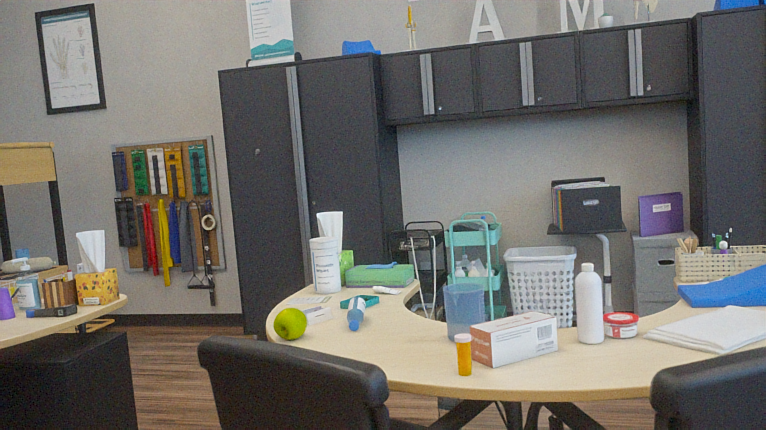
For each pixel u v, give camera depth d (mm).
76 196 5444
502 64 4089
